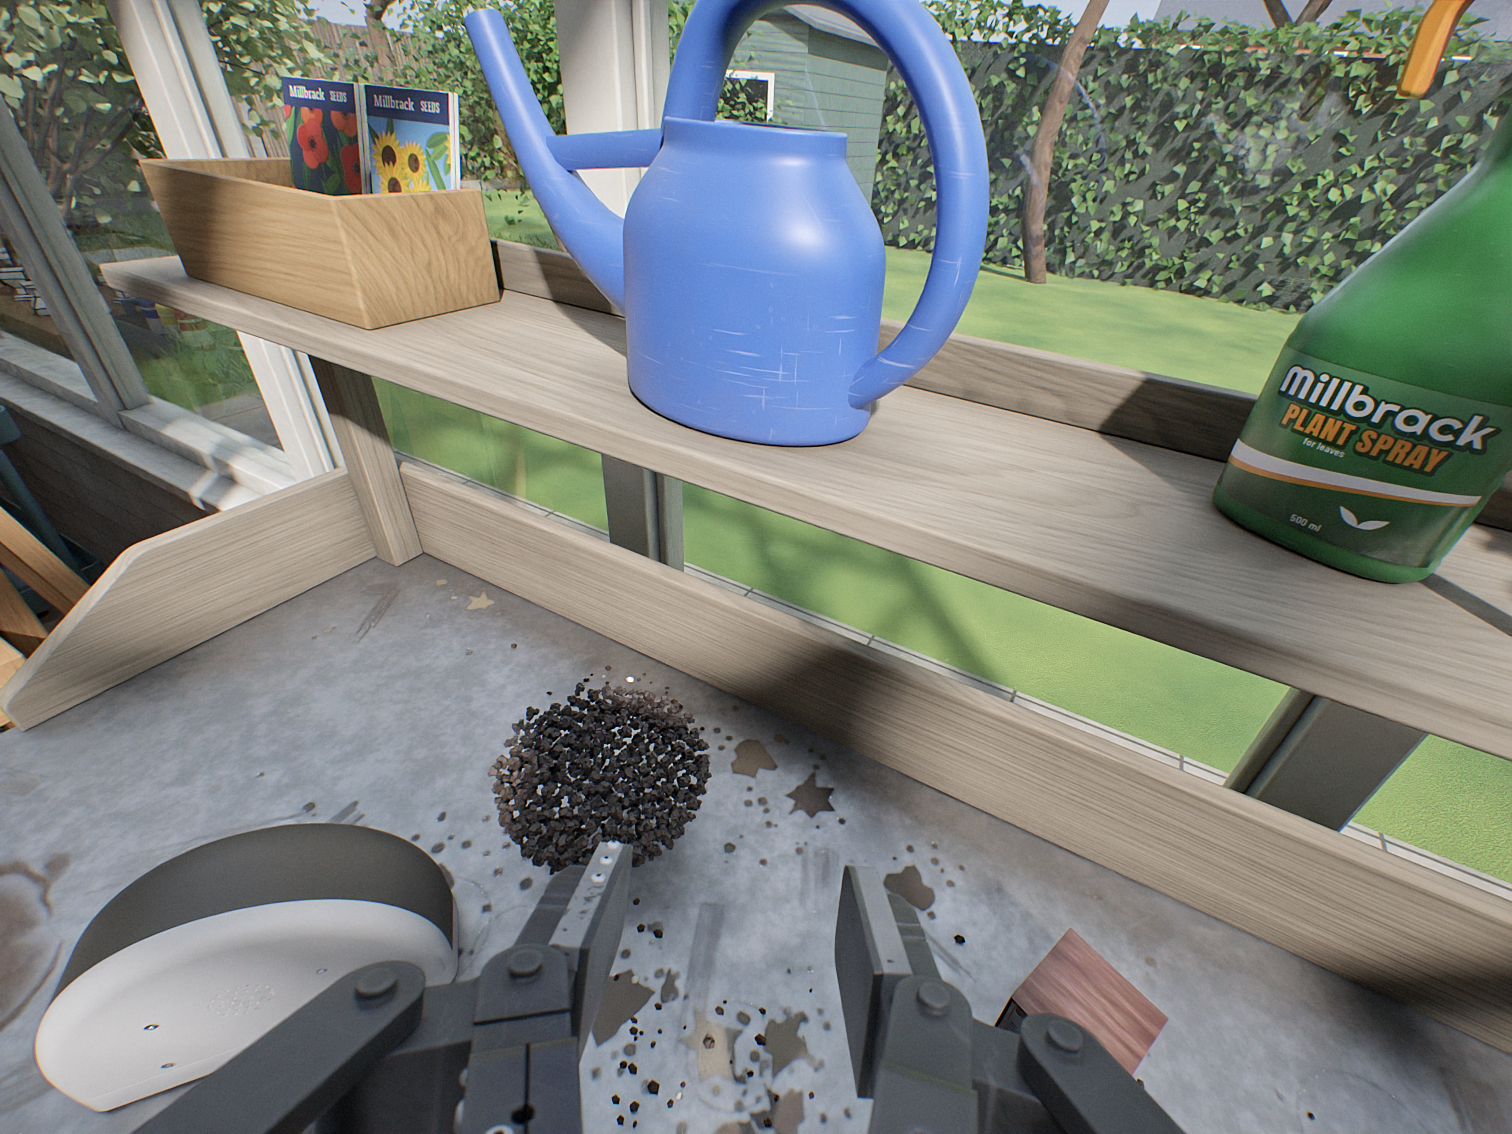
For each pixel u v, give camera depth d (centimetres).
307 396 94.5
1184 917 47.8
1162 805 45.3
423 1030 9.1
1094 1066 9.3
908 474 30.5
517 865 47.4
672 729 51.6
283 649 63.2
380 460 69.1
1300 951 45.6
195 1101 7.2
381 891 36.4
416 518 74.5
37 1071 36.0
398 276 42.1
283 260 42.3
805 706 58.1
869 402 31.1
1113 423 35.8
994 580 26.3
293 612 67.5
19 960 40.2
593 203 35.6
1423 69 21.5
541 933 11.4
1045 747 47.7
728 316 28.6
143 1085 34.6
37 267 111.3
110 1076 33.3
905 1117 7.5
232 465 112.7
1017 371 36.9
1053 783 48.9
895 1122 7.4
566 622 69.3
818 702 57.1
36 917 42.3
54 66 287.6
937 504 28.3
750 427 31.0
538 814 42.0
